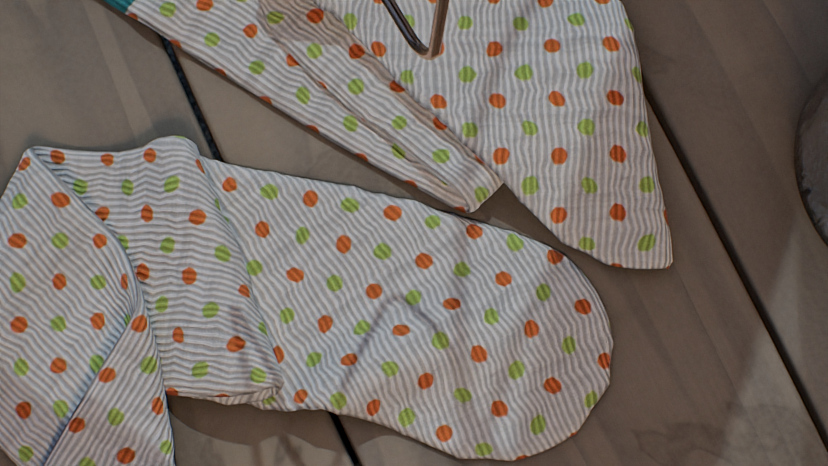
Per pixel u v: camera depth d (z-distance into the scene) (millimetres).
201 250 499
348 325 509
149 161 509
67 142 527
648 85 535
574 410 504
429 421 503
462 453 502
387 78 525
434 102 515
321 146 528
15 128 528
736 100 532
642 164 514
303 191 520
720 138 529
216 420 506
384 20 523
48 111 530
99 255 508
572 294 512
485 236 517
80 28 537
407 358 497
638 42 537
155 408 491
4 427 501
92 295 508
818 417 510
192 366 494
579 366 507
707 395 510
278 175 522
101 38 536
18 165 512
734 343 514
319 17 530
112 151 527
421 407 503
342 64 526
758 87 533
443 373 501
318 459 504
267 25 531
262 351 494
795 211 524
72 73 533
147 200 508
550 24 525
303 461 504
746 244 521
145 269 508
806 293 517
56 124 529
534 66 519
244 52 531
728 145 529
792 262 520
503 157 511
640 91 520
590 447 506
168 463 490
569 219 514
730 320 515
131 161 514
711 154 528
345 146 525
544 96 516
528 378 505
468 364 502
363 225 518
